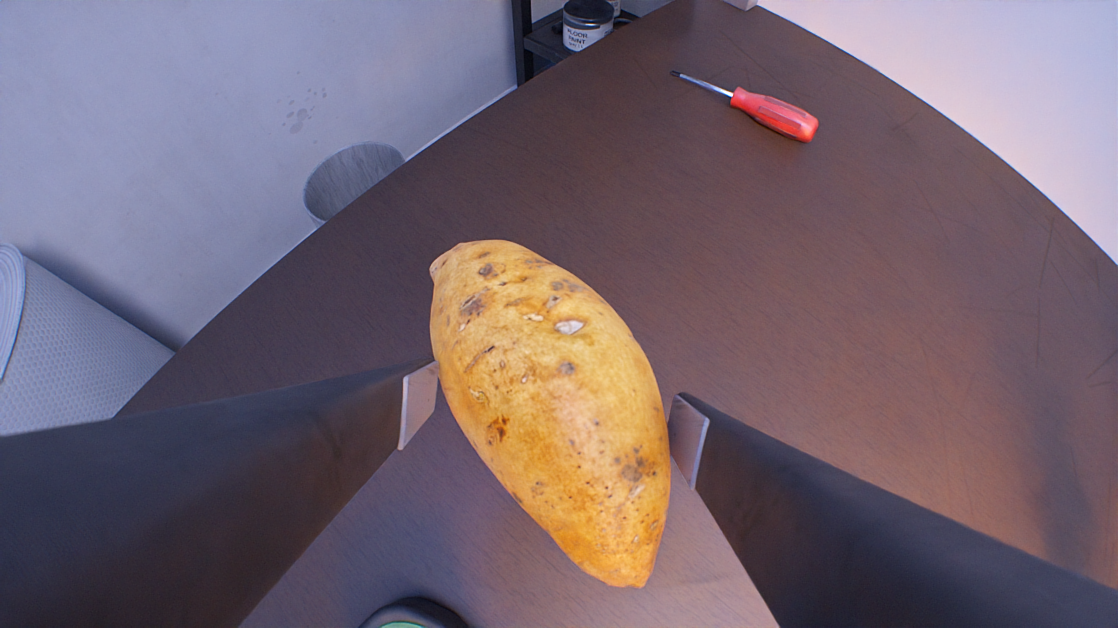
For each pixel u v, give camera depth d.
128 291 0.874
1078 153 0.342
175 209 0.875
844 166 0.400
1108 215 0.346
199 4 0.650
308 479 0.055
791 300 0.332
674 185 0.380
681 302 0.331
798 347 0.315
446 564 0.252
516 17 1.153
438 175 0.384
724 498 0.080
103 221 0.737
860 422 0.289
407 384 0.095
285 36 0.841
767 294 0.334
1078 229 0.383
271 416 0.052
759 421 0.291
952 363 0.308
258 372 0.303
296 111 0.990
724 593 0.244
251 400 0.056
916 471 0.272
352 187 1.209
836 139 0.417
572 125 0.412
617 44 0.477
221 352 0.309
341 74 1.022
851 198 0.381
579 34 1.086
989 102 0.398
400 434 0.096
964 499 0.260
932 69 0.429
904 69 0.456
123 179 0.730
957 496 0.261
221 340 0.314
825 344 0.316
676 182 0.382
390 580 0.246
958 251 0.358
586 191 0.376
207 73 0.755
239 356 0.308
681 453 0.107
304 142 1.066
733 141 0.408
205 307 1.102
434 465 0.278
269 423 0.050
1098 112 0.299
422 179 0.382
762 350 0.314
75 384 0.514
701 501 0.269
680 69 0.458
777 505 0.061
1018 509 0.252
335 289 0.334
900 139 0.425
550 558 0.255
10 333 0.413
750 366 0.309
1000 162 0.423
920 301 0.333
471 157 0.393
